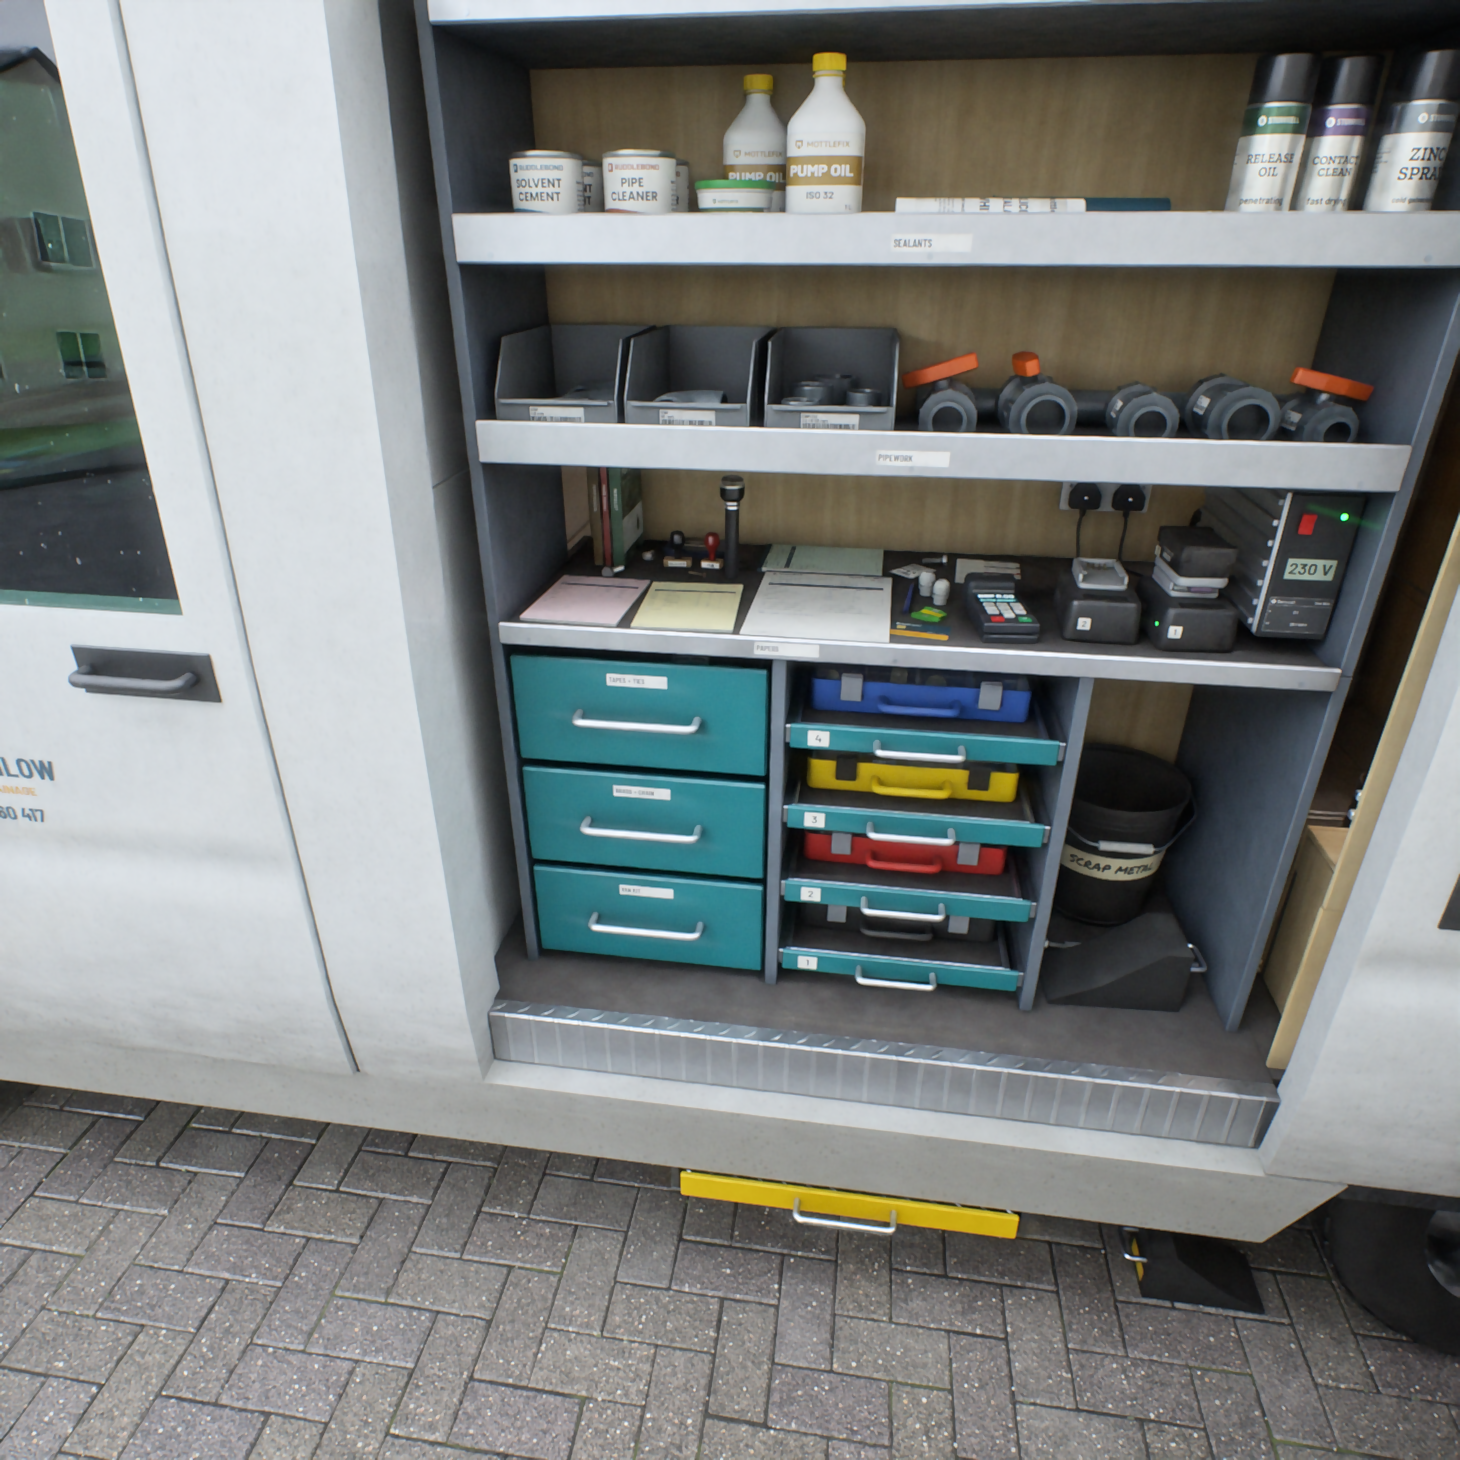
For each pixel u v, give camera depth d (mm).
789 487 1736
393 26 1151
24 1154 2017
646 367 1344
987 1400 1593
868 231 1098
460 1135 1686
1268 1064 1470
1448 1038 1245
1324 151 1082
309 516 1162
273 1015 1549
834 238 1106
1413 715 1194
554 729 1475
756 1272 1788
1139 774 1819
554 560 1630
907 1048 1505
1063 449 1173
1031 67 1284
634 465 1260
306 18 952
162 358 1097
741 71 1334
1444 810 1106
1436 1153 1342
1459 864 1134
